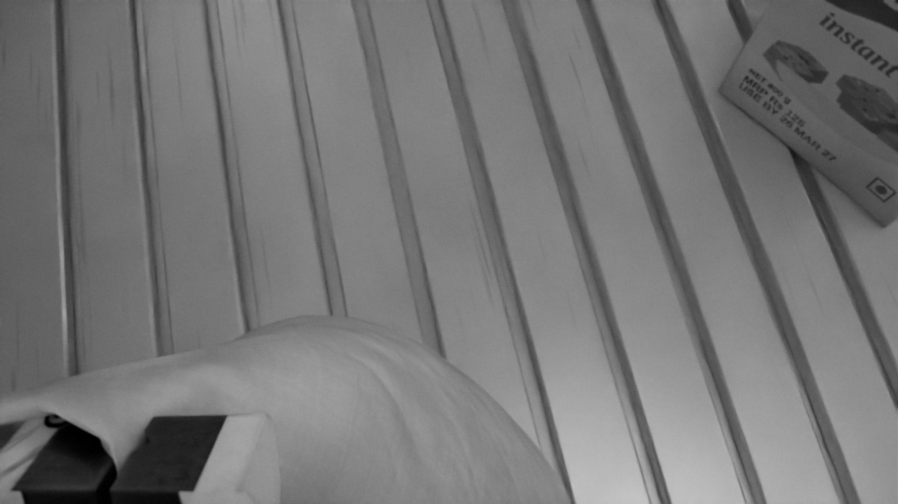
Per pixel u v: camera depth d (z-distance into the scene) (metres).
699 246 0.435
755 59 0.428
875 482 0.389
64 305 0.422
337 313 0.432
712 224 0.440
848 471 0.392
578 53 0.480
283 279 0.427
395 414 0.178
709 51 0.481
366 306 0.421
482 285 0.426
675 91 0.471
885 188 0.419
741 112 0.466
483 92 0.470
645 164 0.458
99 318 0.418
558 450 0.396
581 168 0.452
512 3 0.508
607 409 0.402
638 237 0.436
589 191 0.446
